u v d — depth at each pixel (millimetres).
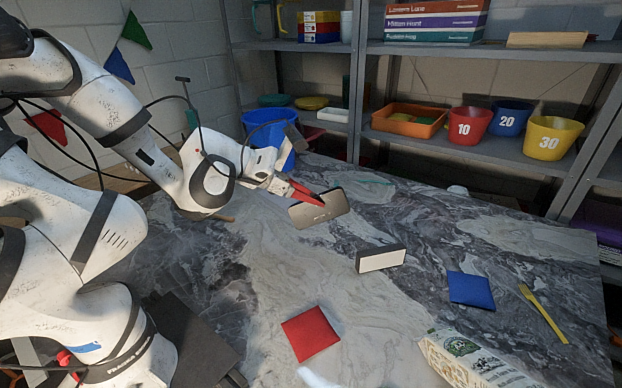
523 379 443
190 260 908
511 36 973
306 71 1982
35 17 1164
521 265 841
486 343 649
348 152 1516
